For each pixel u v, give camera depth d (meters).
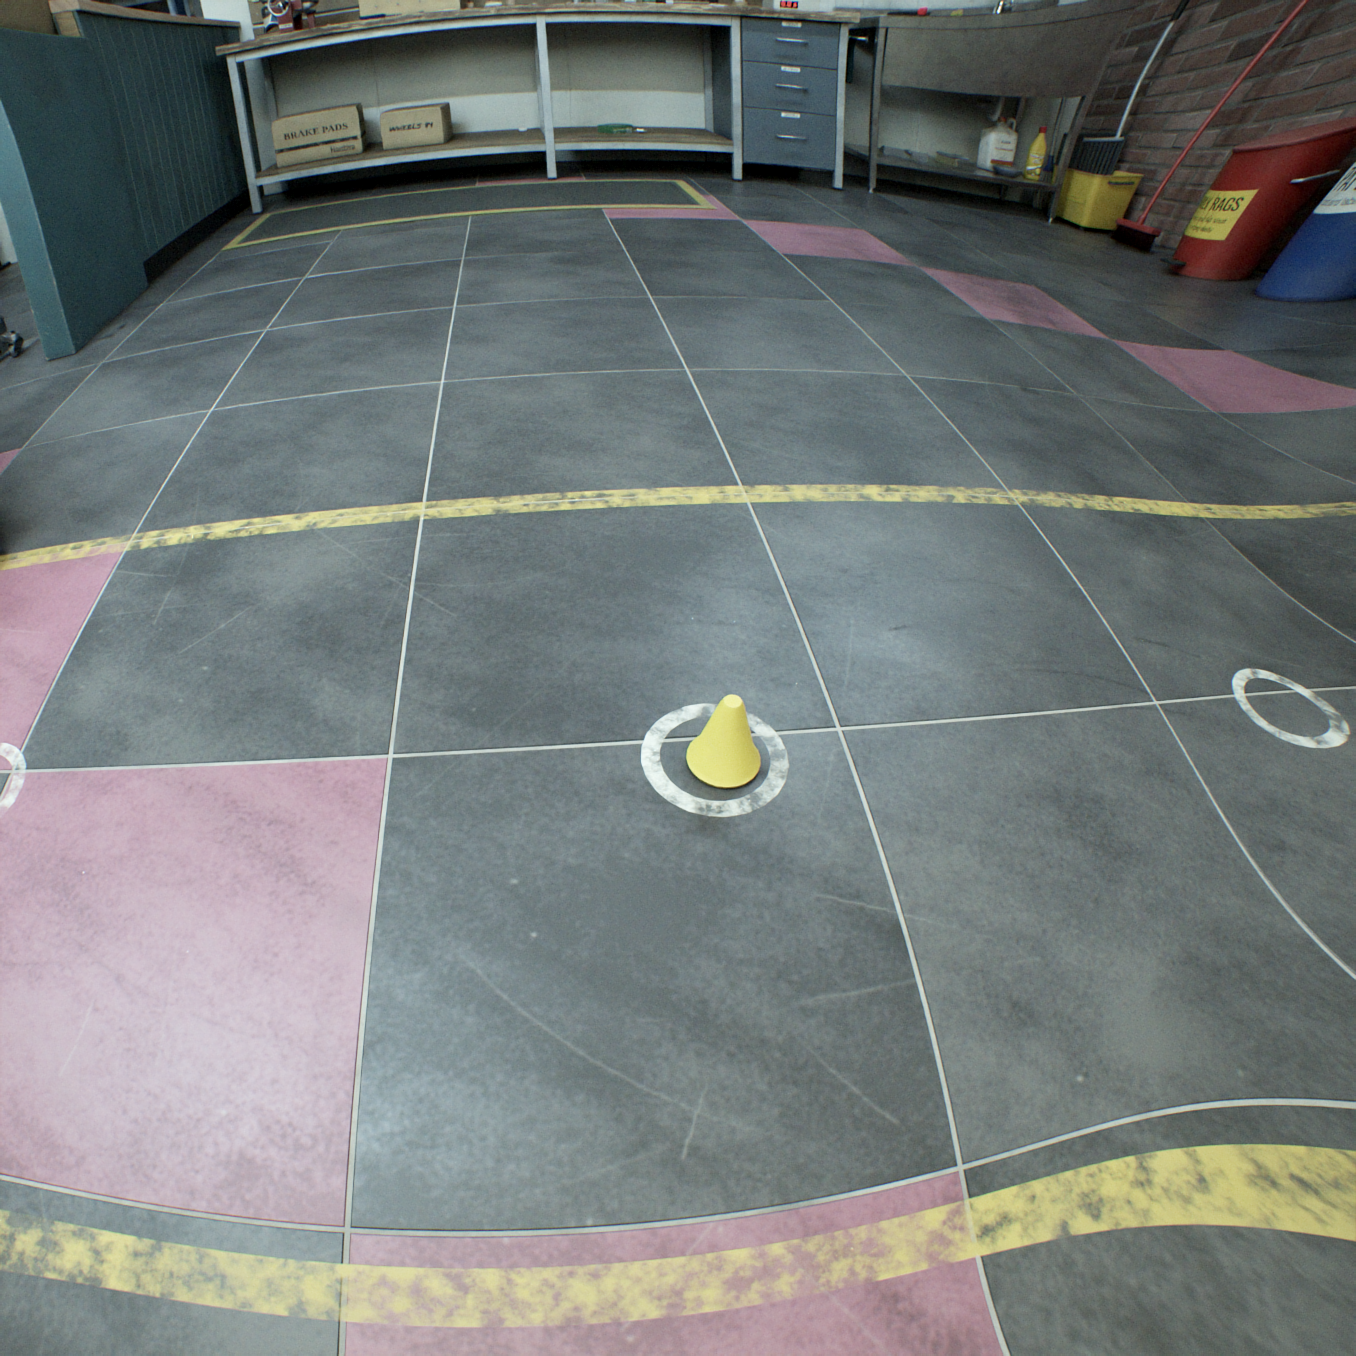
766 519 1.196
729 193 3.071
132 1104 0.632
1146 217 2.873
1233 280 2.506
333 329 1.937
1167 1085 0.545
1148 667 0.923
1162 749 0.821
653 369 1.614
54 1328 0.482
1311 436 1.436
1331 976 0.595
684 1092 0.627
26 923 0.771
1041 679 0.924
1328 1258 0.464
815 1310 0.477
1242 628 0.967
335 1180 0.588
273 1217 0.563
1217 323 2.094
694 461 1.329
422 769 0.896
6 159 1.681
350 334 1.895
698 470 1.307
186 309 2.277
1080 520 1.181
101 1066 0.658
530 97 3.555
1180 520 1.186
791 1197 0.550
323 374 1.717
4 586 1.239
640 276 2.105
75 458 1.565
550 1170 0.588
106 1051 0.669
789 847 0.790
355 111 3.181
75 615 1.154
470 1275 0.528
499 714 0.947
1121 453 1.366
